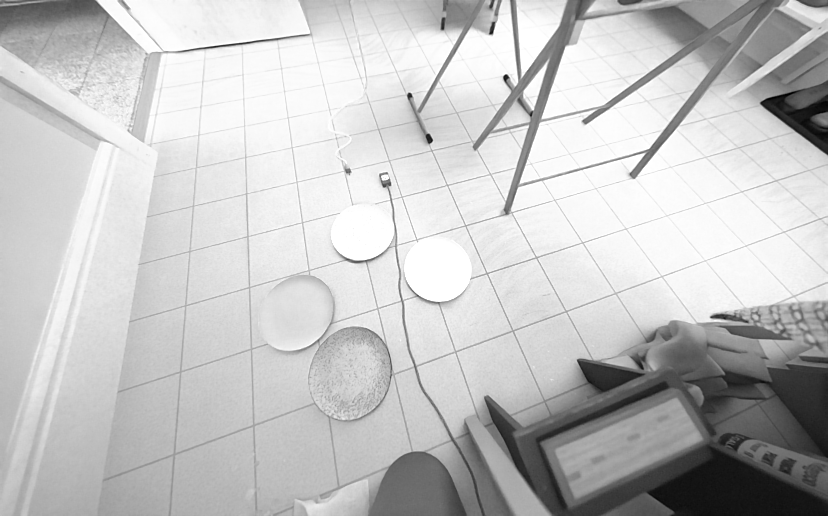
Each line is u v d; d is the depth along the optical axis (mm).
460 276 775
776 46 1249
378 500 456
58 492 498
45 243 595
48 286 579
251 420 616
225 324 711
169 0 1081
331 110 1098
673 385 441
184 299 738
